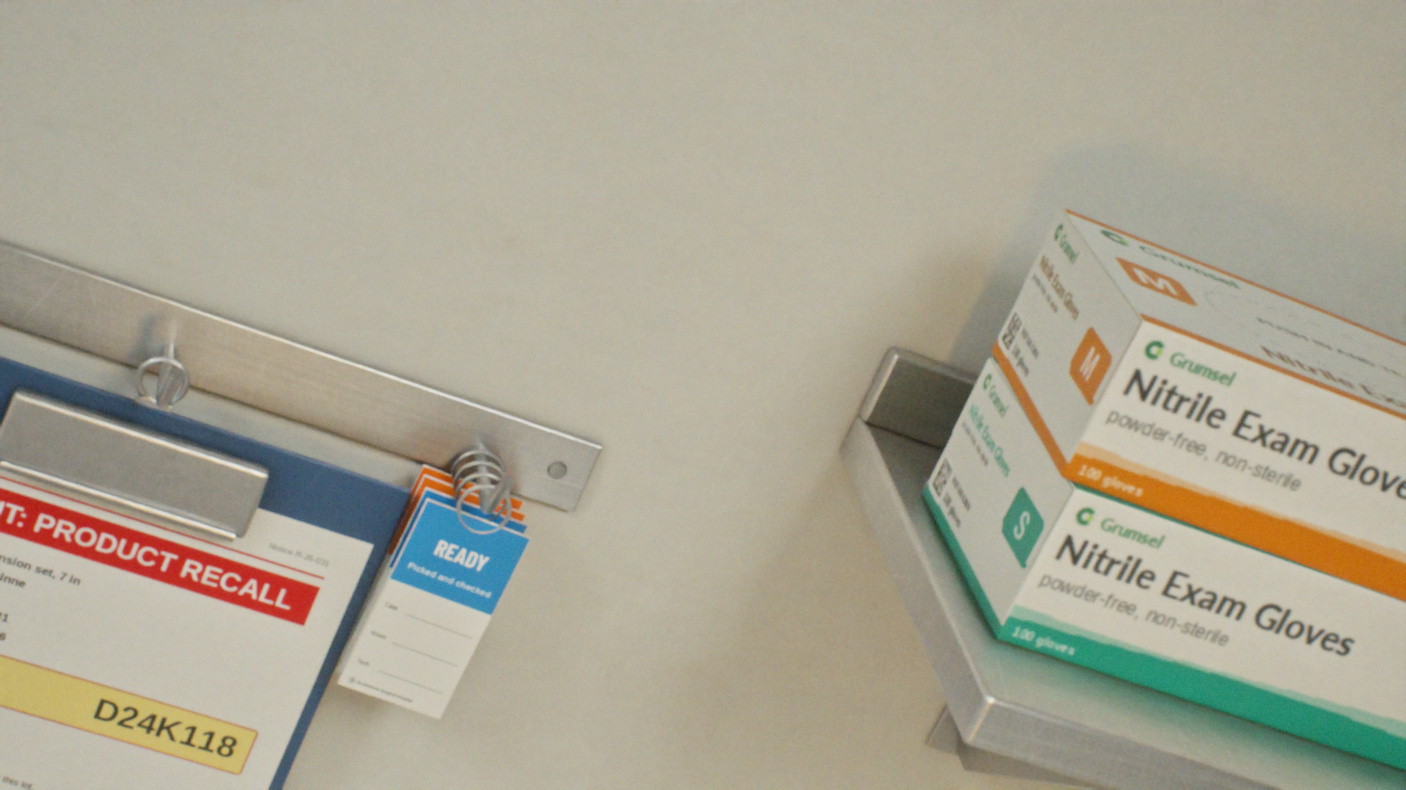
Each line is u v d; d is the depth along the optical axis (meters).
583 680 1.217
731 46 1.104
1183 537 0.997
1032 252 1.160
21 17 1.061
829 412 1.178
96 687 1.150
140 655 1.146
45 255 1.099
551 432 1.158
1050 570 0.994
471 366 1.147
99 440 1.094
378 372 1.136
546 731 1.225
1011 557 1.013
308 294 1.124
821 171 1.132
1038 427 1.022
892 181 1.138
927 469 1.148
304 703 1.166
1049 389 1.024
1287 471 0.994
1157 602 1.007
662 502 1.185
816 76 1.114
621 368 1.156
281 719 1.167
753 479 1.187
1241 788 0.983
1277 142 1.154
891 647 1.231
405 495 1.132
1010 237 1.156
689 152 1.121
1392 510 1.005
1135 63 1.131
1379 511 1.005
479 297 1.134
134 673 1.149
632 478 1.179
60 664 1.143
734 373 1.164
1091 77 1.131
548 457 1.162
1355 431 0.990
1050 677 0.993
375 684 1.146
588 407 1.162
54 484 1.095
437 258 1.125
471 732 1.220
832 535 1.203
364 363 1.137
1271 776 0.995
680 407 1.168
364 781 1.223
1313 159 1.160
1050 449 1.003
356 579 1.145
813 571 1.209
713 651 1.219
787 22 1.103
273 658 1.155
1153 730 0.988
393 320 1.134
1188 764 0.976
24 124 1.078
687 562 1.199
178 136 1.089
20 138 1.081
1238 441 0.987
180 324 1.115
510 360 1.148
